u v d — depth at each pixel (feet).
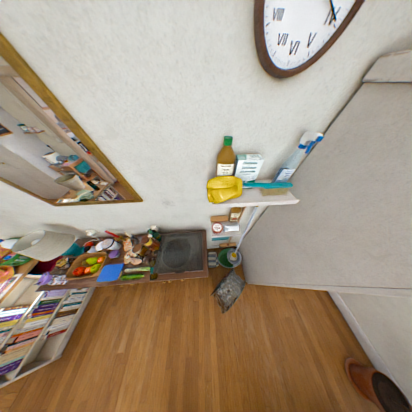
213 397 3.200
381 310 3.353
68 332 3.921
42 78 0.929
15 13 0.709
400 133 0.879
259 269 3.548
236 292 3.681
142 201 2.301
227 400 3.169
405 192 0.871
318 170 1.530
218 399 3.179
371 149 1.036
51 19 0.733
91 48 0.831
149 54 0.871
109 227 3.237
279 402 3.150
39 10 0.707
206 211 2.896
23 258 3.094
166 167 1.721
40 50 0.822
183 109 1.162
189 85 1.024
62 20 0.738
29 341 3.087
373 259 1.061
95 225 3.077
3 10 0.699
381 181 0.987
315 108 1.239
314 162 1.580
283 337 3.958
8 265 2.947
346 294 4.204
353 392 3.252
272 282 2.835
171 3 0.719
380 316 3.380
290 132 1.430
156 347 3.807
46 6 0.699
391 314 3.170
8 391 3.261
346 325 4.155
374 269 1.058
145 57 0.881
